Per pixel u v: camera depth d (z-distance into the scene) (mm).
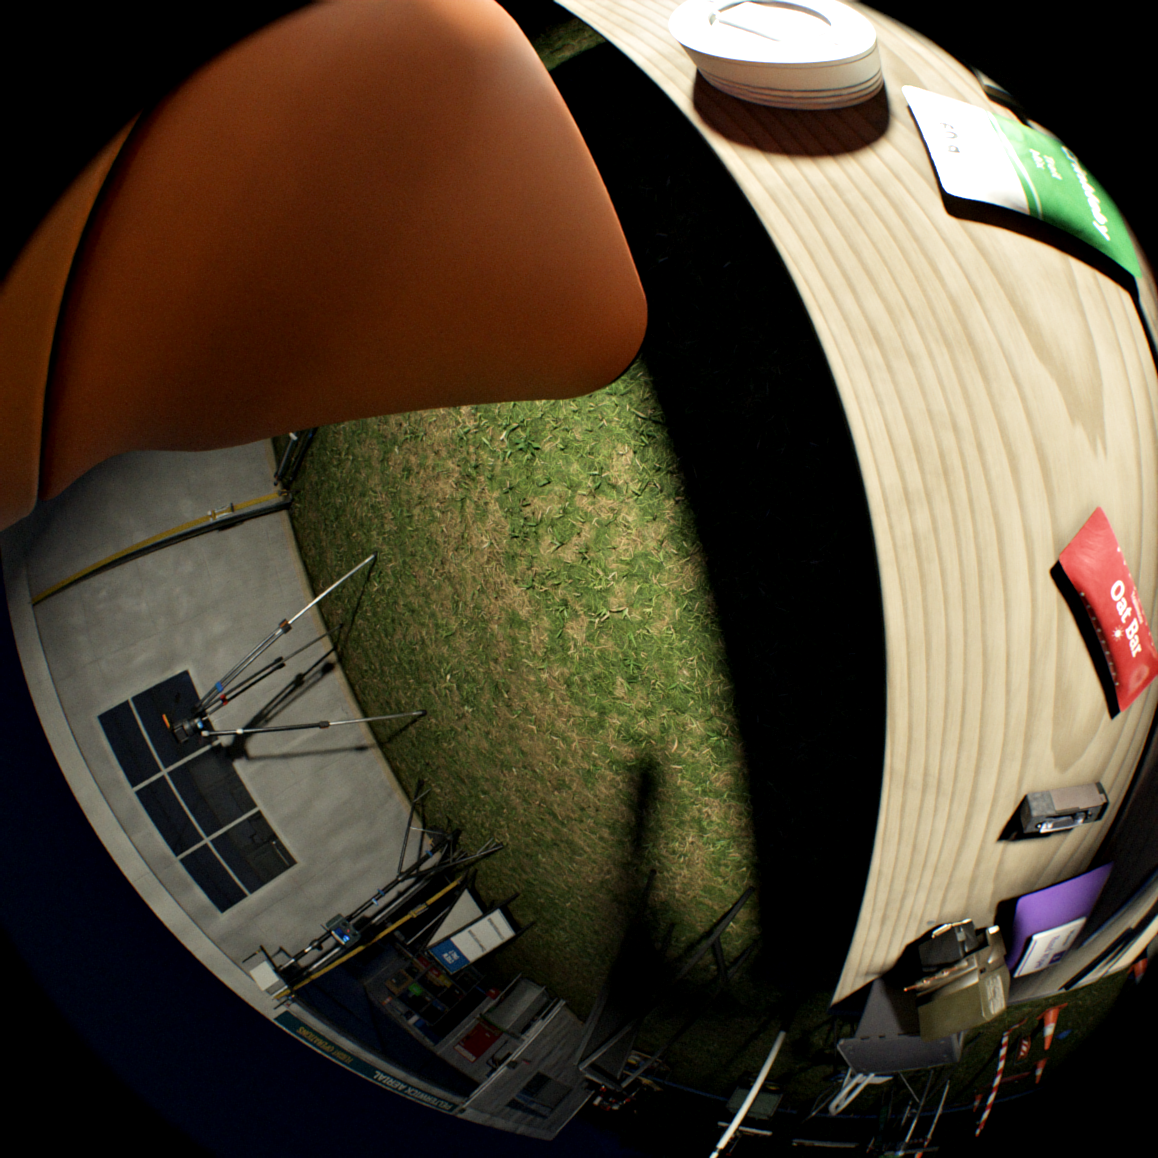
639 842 1524
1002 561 136
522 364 67
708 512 951
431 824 2739
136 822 1201
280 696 2199
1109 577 86
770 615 951
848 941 1090
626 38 81
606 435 1020
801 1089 2017
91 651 1173
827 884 1071
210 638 1862
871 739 887
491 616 1504
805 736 995
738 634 1015
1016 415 108
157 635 1570
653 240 738
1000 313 90
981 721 161
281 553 2300
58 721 888
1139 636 73
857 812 962
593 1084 3165
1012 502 124
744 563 946
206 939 1260
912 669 182
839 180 102
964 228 77
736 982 1599
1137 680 77
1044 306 69
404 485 1540
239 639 2022
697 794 1270
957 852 182
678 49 79
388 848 2593
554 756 1592
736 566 959
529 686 1525
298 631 2361
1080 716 115
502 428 1187
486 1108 2225
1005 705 150
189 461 1739
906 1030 152
